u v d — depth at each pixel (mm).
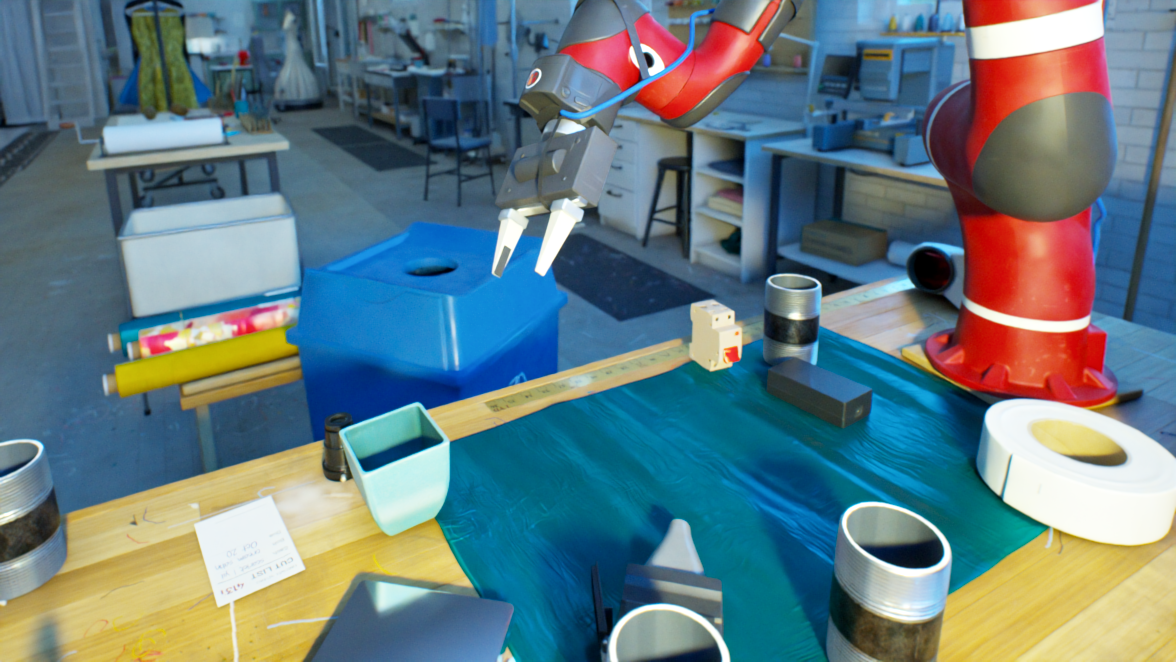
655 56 770
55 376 3012
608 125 738
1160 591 593
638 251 4369
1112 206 2705
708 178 4064
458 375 1442
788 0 794
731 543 661
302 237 4892
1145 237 2524
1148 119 2571
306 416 2638
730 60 804
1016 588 601
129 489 2249
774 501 715
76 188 6702
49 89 12002
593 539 671
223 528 702
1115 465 704
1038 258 851
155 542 687
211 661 556
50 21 11813
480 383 1534
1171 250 2562
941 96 853
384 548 670
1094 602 585
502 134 7545
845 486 735
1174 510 653
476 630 553
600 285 3821
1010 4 646
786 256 3475
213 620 594
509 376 1656
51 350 3263
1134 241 2657
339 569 645
